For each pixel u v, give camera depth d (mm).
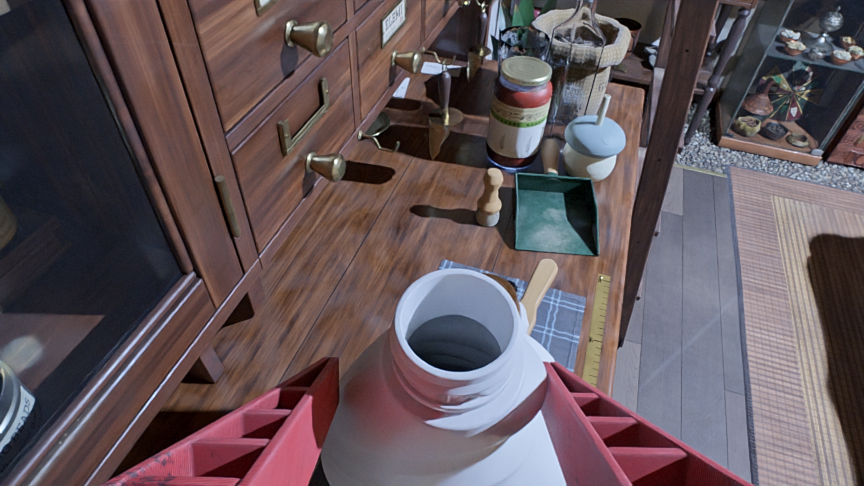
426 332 148
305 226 757
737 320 1813
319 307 661
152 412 342
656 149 1159
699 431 1531
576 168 820
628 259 1392
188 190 320
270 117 387
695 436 1520
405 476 136
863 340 1768
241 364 602
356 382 134
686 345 1734
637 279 1429
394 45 588
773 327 1792
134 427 328
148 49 264
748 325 1793
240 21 326
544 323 656
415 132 927
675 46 1005
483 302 120
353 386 135
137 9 252
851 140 2364
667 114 1099
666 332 1767
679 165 2404
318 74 439
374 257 722
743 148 2489
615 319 666
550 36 869
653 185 1221
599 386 600
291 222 460
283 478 91
